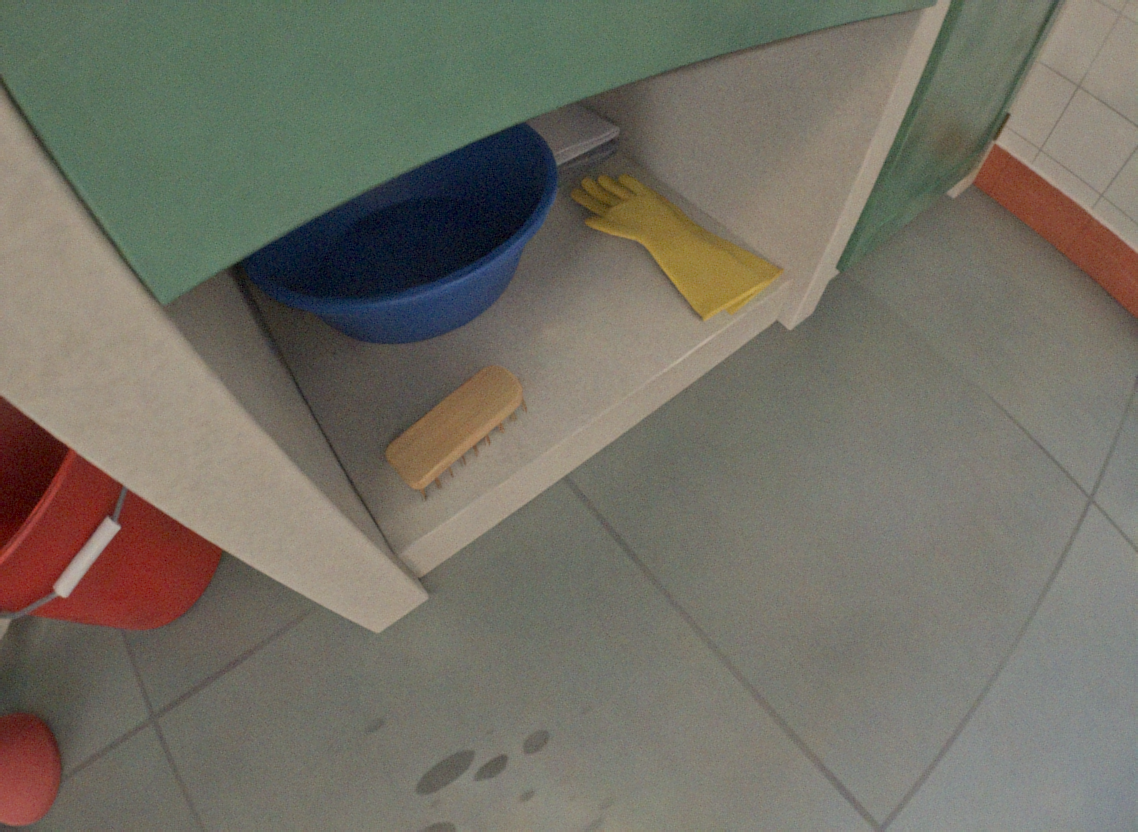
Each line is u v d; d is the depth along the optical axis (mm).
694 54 242
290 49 134
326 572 382
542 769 476
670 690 516
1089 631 516
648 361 617
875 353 734
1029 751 453
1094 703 470
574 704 509
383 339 604
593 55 208
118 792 424
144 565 437
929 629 536
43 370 148
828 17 280
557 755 483
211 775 449
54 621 515
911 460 647
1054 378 718
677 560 587
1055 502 610
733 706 506
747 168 645
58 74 94
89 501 351
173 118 125
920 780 452
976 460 646
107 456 190
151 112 119
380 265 689
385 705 503
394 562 459
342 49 145
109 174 122
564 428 573
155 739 461
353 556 393
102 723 461
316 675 515
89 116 107
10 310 128
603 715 504
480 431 523
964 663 513
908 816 434
